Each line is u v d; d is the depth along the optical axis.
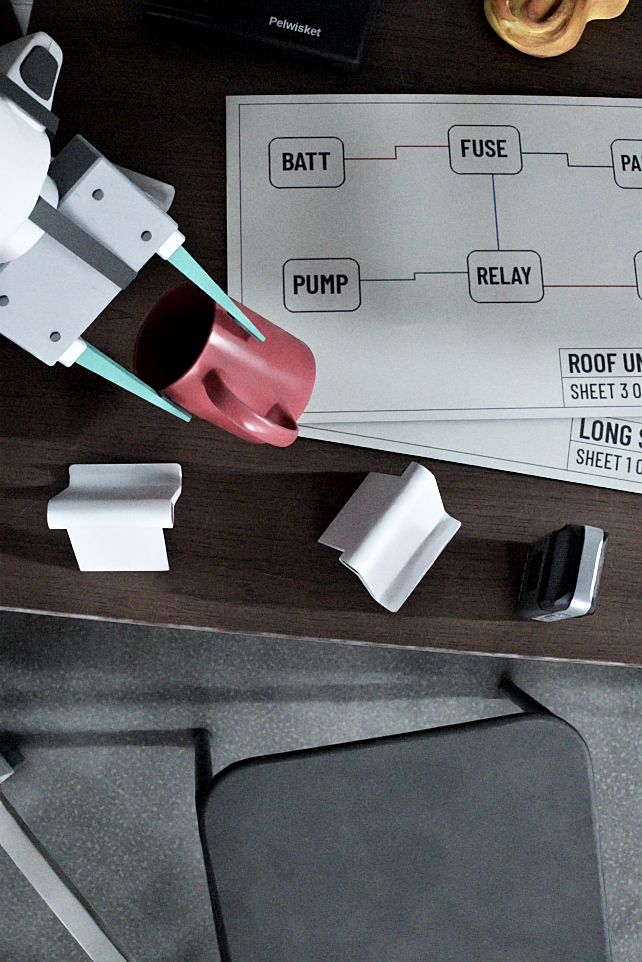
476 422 0.871
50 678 1.550
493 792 1.086
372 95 0.914
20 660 1.552
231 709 1.554
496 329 0.883
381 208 0.898
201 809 1.071
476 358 0.878
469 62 0.927
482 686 1.575
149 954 1.492
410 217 0.897
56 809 1.520
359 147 0.906
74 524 0.767
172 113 0.907
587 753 1.096
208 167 0.900
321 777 1.078
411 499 0.777
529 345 0.882
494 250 0.896
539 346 0.882
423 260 0.891
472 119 0.915
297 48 0.904
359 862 1.072
